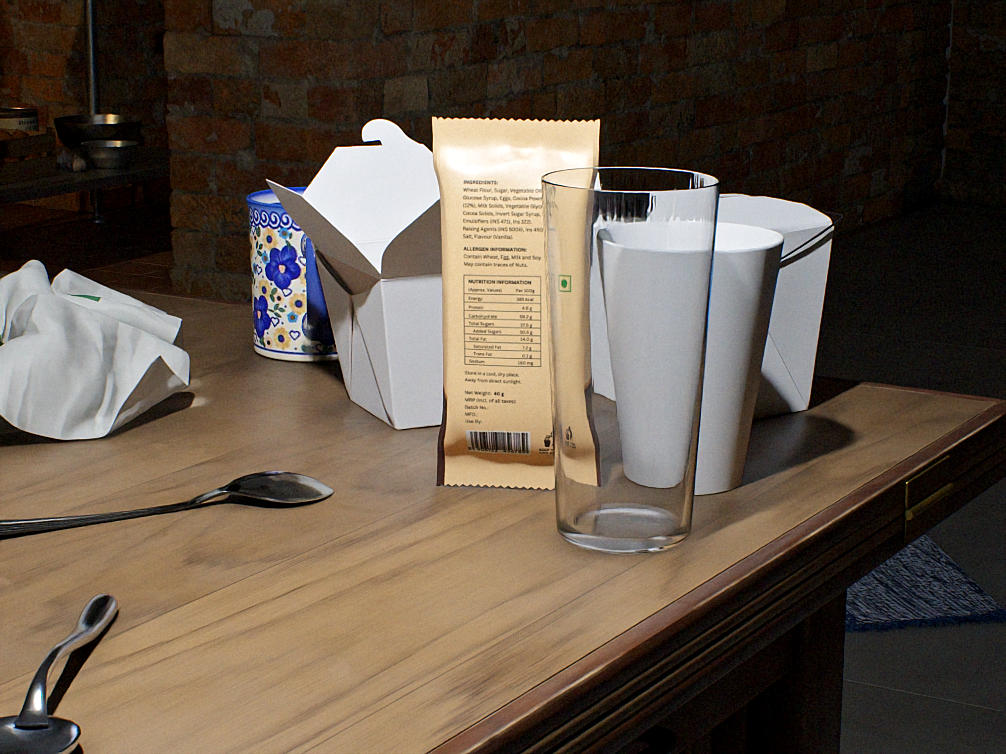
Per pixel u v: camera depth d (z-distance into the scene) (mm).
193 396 1246
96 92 6925
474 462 1062
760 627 957
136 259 6374
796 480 1084
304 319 1321
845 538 1033
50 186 6030
